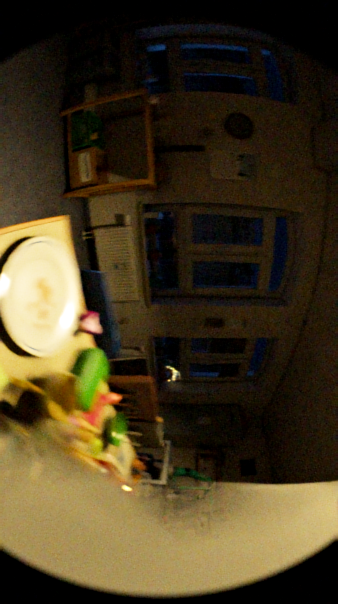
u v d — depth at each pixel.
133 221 1.833
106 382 0.766
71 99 1.074
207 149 1.410
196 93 1.116
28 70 0.497
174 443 2.739
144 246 1.913
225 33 0.664
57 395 0.392
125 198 1.729
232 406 2.910
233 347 2.656
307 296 1.932
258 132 1.231
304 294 1.928
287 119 1.082
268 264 2.065
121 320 2.401
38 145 0.947
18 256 0.288
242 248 2.012
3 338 0.274
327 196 1.372
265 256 2.029
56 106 0.947
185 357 2.826
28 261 0.329
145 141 1.432
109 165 1.575
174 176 1.580
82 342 0.576
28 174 0.952
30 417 0.313
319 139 1.021
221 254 2.101
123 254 1.874
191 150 1.246
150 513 1.521
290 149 1.243
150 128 1.153
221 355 2.735
